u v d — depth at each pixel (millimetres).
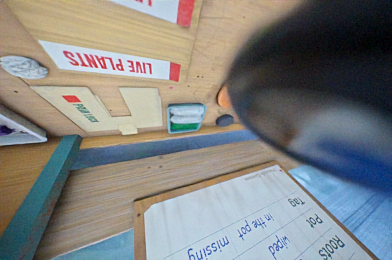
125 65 224
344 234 325
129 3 159
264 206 346
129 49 204
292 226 318
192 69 281
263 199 362
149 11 170
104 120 336
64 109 272
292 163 525
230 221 301
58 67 198
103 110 305
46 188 243
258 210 334
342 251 294
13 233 189
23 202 220
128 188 327
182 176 383
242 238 278
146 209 290
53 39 168
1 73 192
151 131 462
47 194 236
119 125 370
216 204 327
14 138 292
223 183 380
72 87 235
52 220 252
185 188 347
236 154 506
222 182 382
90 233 247
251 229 296
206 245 258
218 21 213
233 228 291
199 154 469
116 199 302
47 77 214
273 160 518
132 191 323
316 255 278
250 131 74
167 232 263
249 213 324
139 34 190
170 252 240
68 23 159
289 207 357
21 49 175
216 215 306
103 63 211
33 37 162
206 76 310
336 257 282
